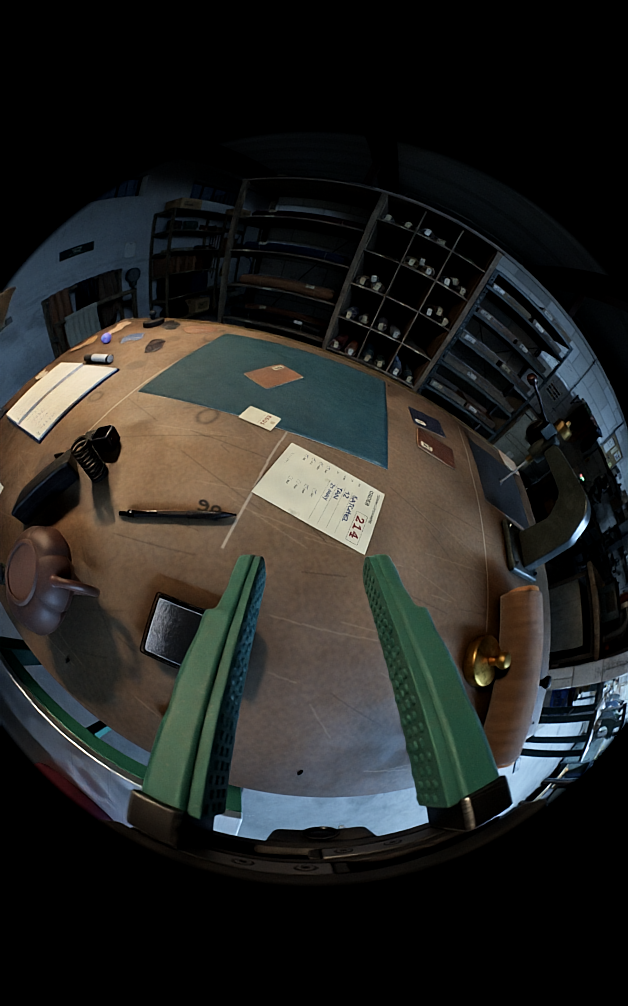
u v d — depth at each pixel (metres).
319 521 0.251
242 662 0.055
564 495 0.240
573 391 1.072
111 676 0.110
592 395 0.899
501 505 0.398
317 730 0.141
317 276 1.360
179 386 0.307
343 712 0.155
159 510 0.206
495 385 1.633
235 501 0.237
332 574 0.226
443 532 0.299
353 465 0.312
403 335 1.333
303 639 0.186
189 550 0.197
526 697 0.126
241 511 0.233
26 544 0.080
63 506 0.163
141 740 0.085
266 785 0.094
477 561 0.292
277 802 0.403
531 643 0.171
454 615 0.236
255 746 0.120
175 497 0.218
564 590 0.793
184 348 0.380
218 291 2.793
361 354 1.649
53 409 0.202
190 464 0.243
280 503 0.249
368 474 0.311
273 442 0.293
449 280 0.771
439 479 0.359
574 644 0.525
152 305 1.767
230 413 0.301
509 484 0.470
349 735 0.142
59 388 0.227
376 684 0.176
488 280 0.673
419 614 0.062
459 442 0.468
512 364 1.352
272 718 0.140
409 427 0.417
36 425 0.176
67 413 0.218
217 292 2.792
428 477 0.351
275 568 0.213
